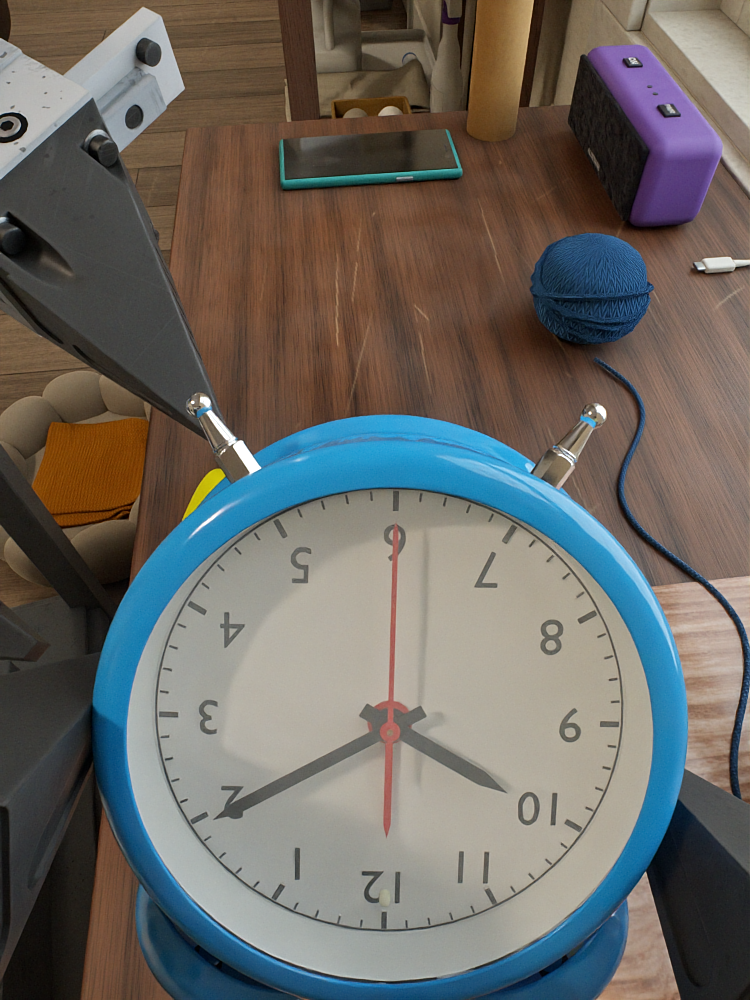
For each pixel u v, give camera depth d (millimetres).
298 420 410
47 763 85
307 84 939
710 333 453
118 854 273
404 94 1624
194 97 1945
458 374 432
